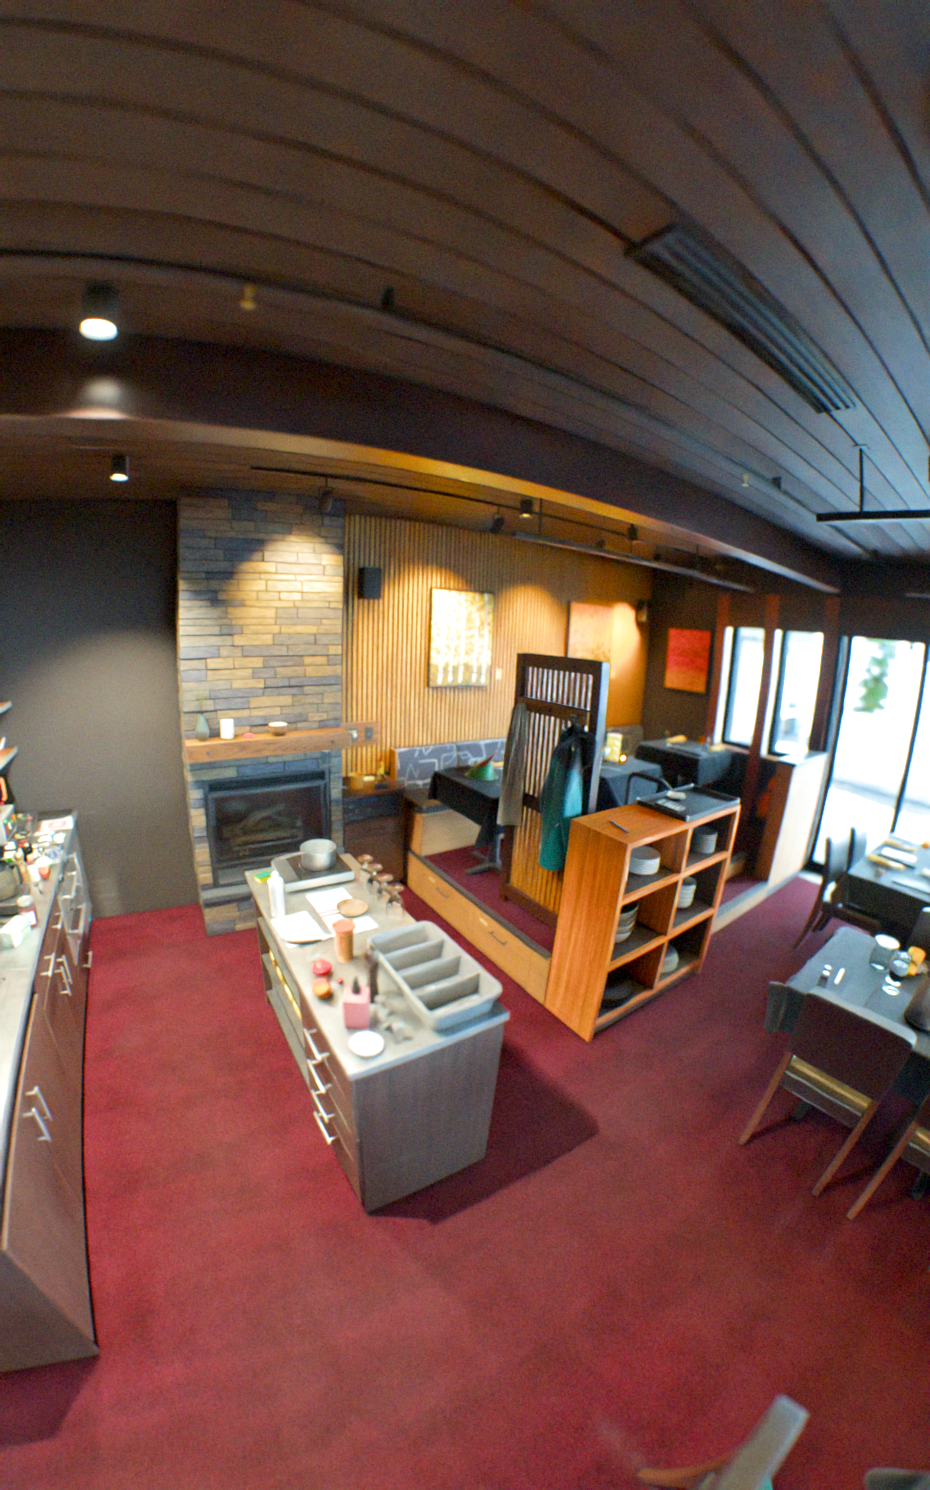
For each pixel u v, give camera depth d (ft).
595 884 8.098
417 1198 5.408
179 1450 2.128
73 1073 5.929
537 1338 3.559
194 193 2.158
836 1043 4.913
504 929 10.401
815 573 11.402
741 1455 1.132
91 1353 2.796
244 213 2.419
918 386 3.366
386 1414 2.773
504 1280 4.275
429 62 1.364
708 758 15.197
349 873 8.364
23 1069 4.156
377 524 12.864
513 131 1.791
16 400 3.378
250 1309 3.736
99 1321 3.186
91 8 0.802
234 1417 2.559
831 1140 5.513
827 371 3.669
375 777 13.759
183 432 4.435
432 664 14.421
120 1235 4.278
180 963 10.040
